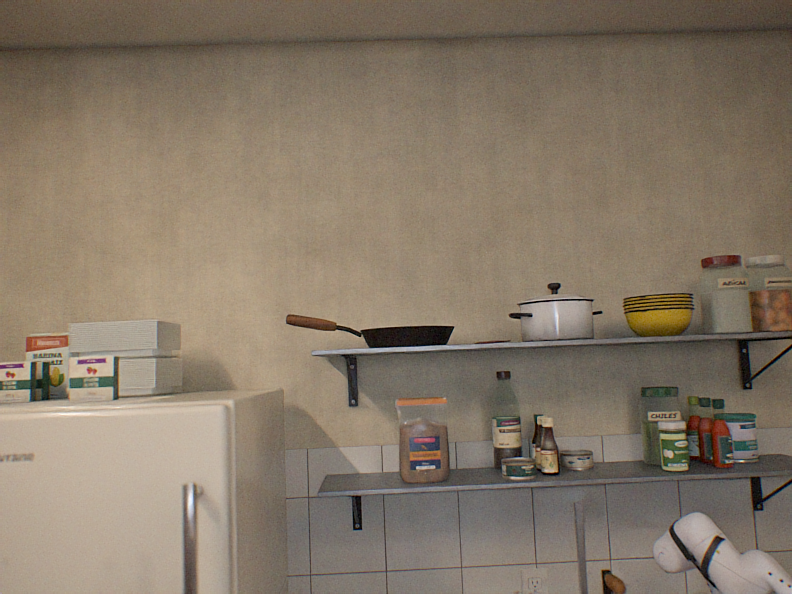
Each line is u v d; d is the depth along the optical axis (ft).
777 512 5.927
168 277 6.006
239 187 6.107
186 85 6.193
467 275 6.081
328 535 5.804
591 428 5.969
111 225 6.040
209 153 6.132
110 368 4.399
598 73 6.312
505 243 6.121
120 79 6.182
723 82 6.337
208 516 3.509
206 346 5.952
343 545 5.798
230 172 6.120
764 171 6.257
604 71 6.316
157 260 6.019
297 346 5.973
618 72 6.319
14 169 6.069
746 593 4.242
